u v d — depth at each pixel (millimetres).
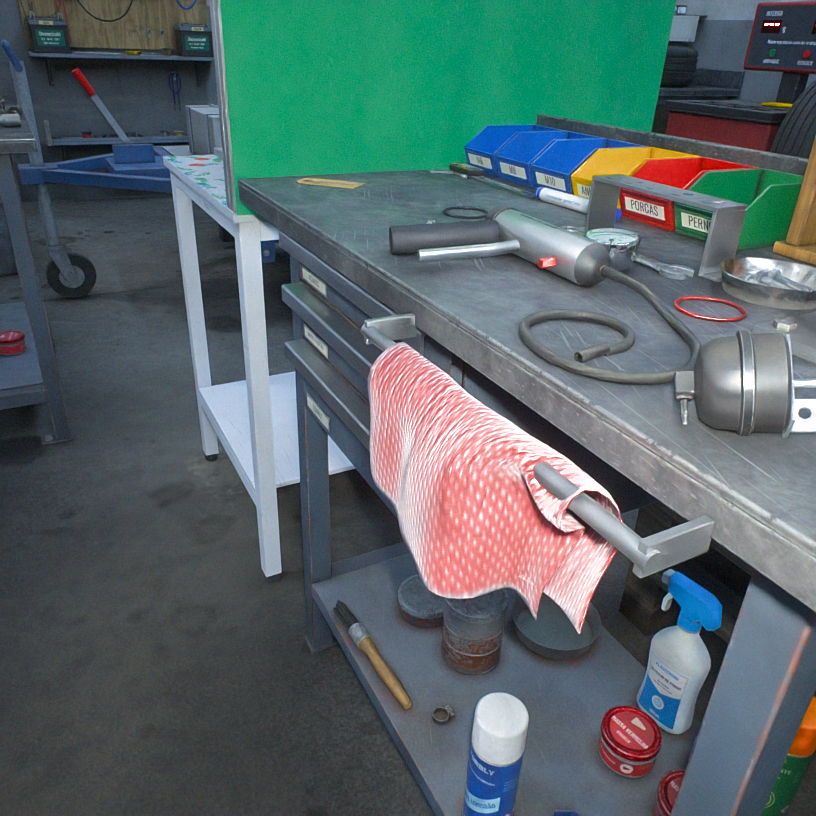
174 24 4597
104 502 1762
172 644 1364
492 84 1241
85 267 3021
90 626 1397
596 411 404
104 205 4657
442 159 1245
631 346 480
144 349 2606
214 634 1391
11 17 4203
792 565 308
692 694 988
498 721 803
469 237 660
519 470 402
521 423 750
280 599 1484
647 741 957
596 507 356
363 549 1639
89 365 2466
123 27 4473
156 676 1296
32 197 4653
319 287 940
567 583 409
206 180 1367
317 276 943
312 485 1186
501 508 435
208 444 1923
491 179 1050
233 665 1325
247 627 1411
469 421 432
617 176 740
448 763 973
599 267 580
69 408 2185
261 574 1550
